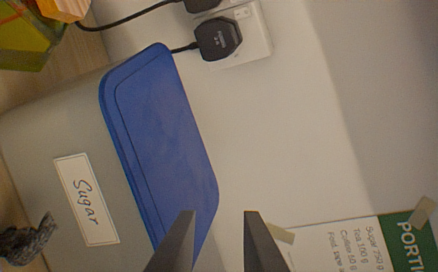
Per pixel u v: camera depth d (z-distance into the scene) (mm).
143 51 406
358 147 513
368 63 496
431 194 501
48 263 388
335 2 494
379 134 505
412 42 481
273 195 549
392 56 488
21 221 374
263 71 527
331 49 503
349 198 525
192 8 466
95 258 367
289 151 535
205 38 467
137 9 555
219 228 574
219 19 480
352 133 512
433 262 510
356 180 520
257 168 548
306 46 510
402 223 512
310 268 549
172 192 376
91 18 558
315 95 516
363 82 500
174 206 373
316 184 533
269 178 546
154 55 420
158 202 351
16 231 341
